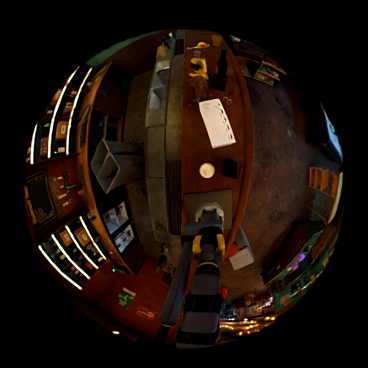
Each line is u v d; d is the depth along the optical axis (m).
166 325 0.066
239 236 1.408
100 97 0.696
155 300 1.309
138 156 1.321
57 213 0.621
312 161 0.842
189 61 0.270
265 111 0.962
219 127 0.353
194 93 0.282
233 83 0.300
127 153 1.208
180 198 0.613
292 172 1.141
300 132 0.794
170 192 0.613
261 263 1.966
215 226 0.377
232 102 0.357
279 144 1.088
